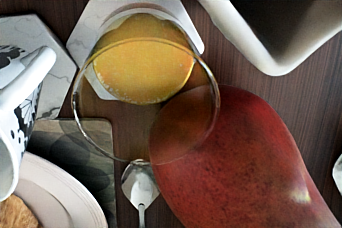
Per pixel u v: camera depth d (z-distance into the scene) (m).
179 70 0.205
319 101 0.250
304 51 0.131
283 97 0.251
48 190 0.283
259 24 0.168
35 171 0.273
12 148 0.152
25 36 0.238
